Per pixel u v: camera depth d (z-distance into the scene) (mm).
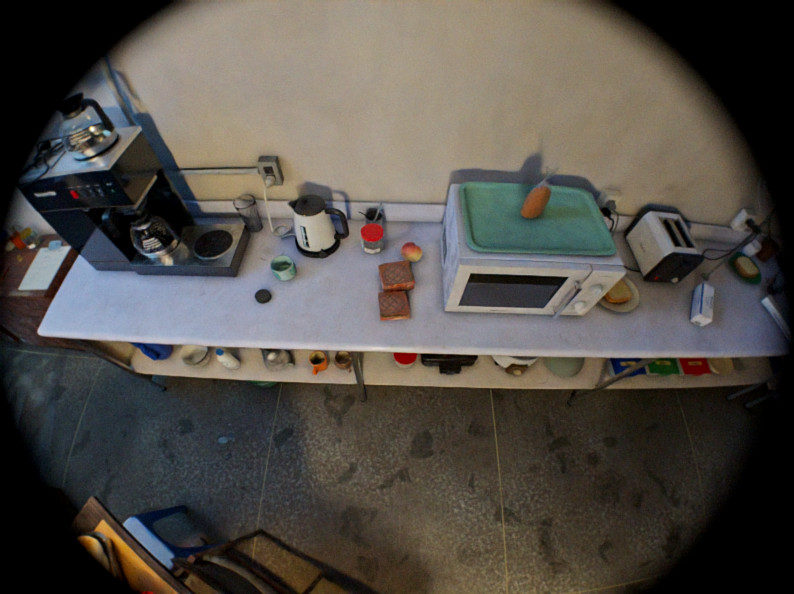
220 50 879
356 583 1477
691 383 1695
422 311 1245
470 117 1072
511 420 1911
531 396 1987
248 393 1966
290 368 1716
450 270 1134
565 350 1171
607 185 1283
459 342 1180
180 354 1644
